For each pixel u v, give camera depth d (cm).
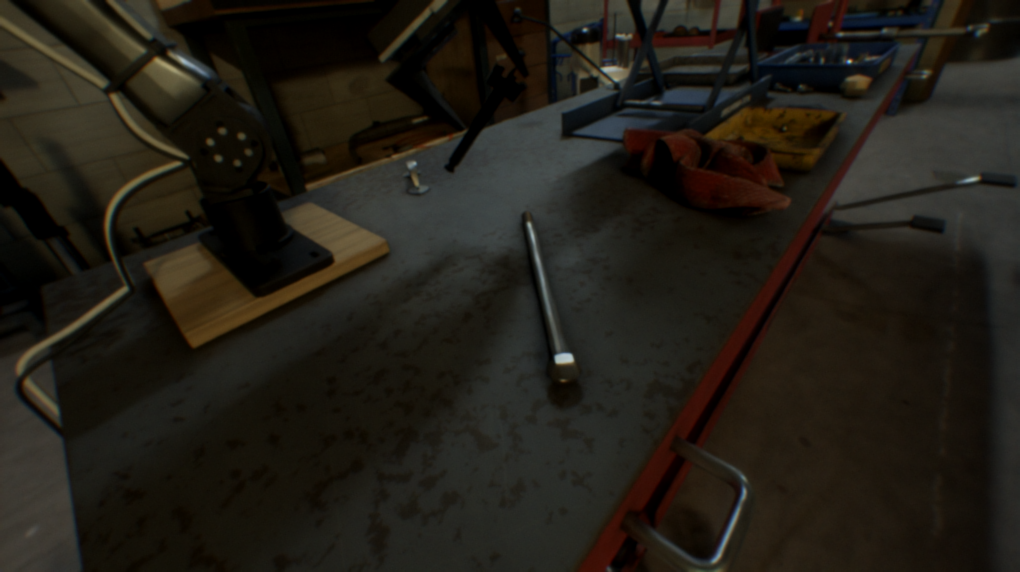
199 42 171.2
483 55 213.9
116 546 20.5
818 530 66.4
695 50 332.3
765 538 66.2
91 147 162.6
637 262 37.4
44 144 153.4
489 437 23.6
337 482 22.2
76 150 159.9
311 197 60.6
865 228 118.4
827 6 114.7
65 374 32.1
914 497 69.1
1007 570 59.8
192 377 30.4
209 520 21.2
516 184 56.8
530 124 84.4
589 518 19.4
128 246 180.3
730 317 30.1
